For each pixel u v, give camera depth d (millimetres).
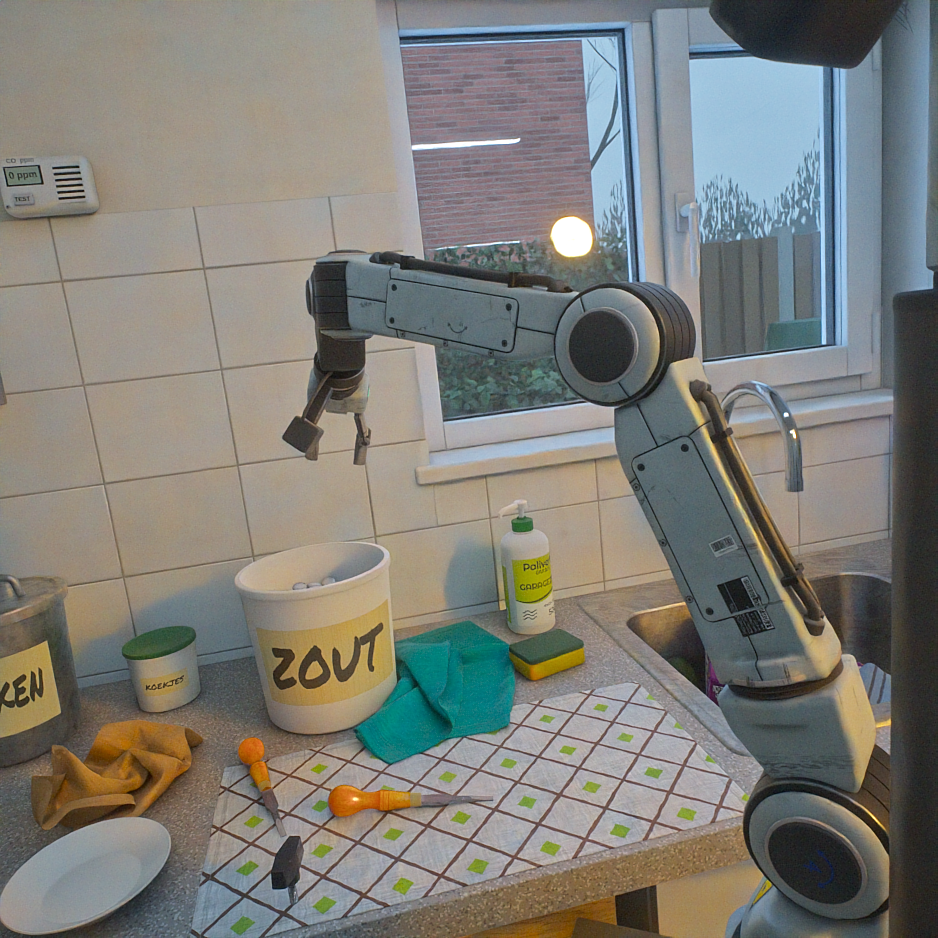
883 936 369
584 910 738
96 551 1138
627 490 1304
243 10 1053
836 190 1431
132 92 1042
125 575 1153
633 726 865
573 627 1163
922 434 247
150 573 1162
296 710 922
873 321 1458
